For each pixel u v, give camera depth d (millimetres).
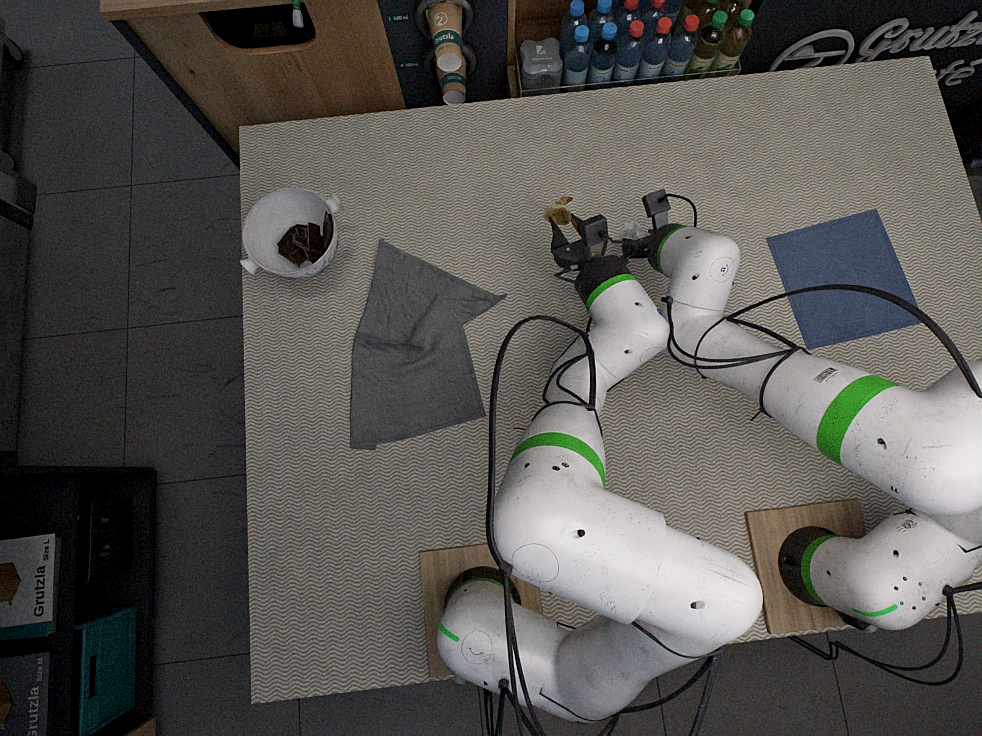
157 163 2118
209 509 1857
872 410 621
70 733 1452
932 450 563
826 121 1286
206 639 1775
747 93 1301
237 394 1936
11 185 1993
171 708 1734
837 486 1118
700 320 890
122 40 2230
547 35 1504
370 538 1098
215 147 2132
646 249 1071
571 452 609
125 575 1712
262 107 1506
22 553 1415
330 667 1050
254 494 1115
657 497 1113
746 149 1272
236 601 1798
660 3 1267
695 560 531
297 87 1447
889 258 1216
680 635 536
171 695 1742
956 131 1979
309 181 1256
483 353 1174
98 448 1899
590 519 526
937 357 1172
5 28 2242
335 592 1077
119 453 1895
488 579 996
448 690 1744
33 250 2046
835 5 1380
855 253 1219
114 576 1712
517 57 1490
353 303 1197
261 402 1153
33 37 2233
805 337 1180
